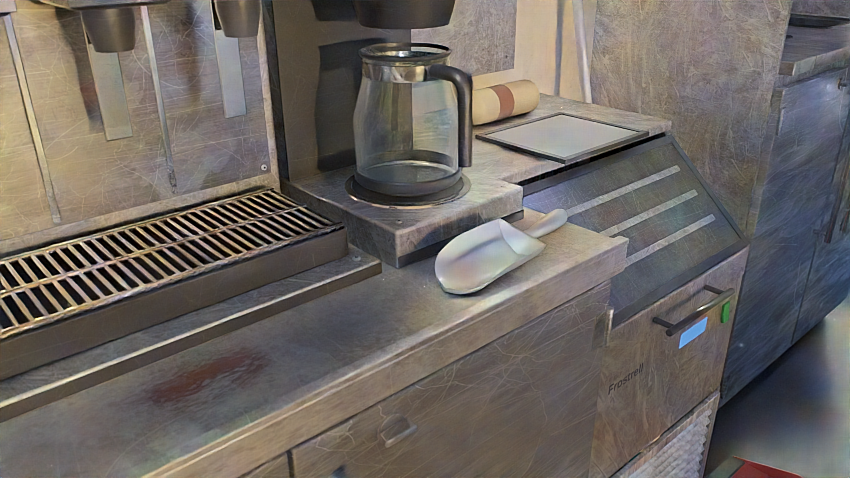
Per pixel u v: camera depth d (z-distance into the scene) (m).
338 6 0.909
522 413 0.861
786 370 2.148
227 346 0.667
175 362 0.643
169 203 0.824
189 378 0.619
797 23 2.125
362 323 0.704
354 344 0.669
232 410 0.579
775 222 1.677
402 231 0.795
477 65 1.530
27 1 0.663
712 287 1.184
